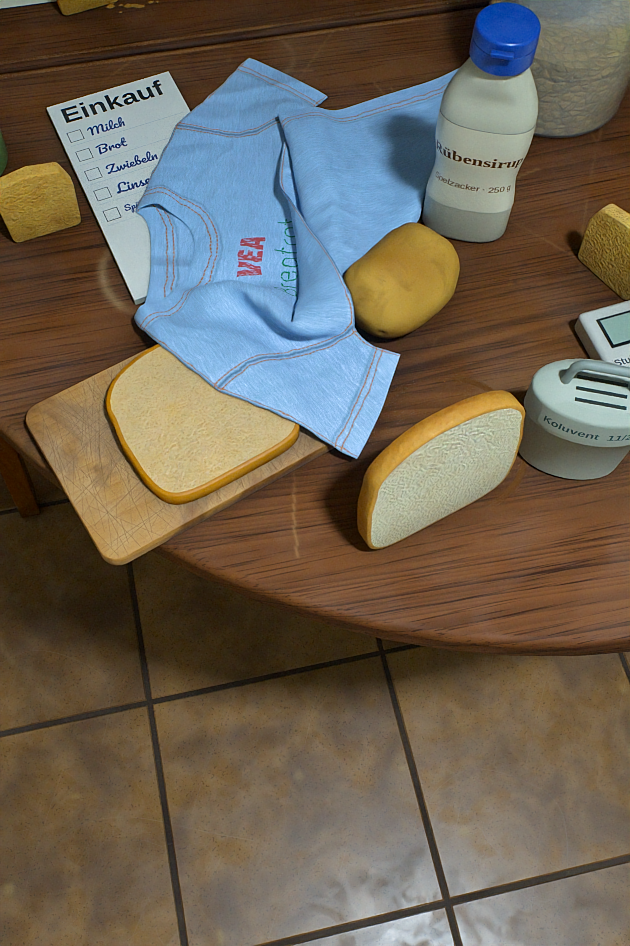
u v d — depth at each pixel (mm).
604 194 743
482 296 697
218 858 1219
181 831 1233
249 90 786
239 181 735
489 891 1208
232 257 698
